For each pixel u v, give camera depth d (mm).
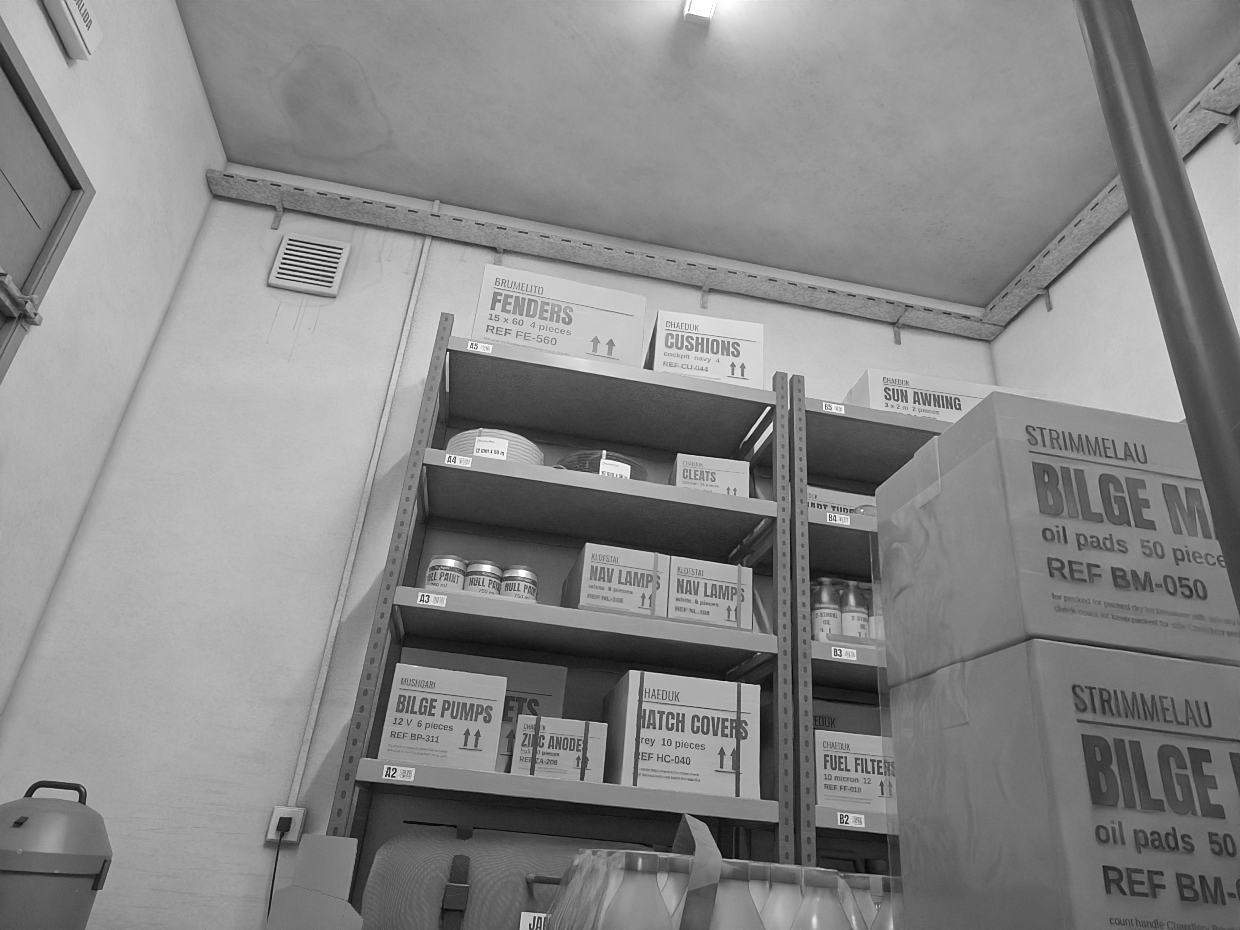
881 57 2701
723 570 2454
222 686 2521
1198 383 319
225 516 2747
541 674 2443
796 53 2713
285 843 2373
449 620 2425
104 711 2432
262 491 2807
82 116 2309
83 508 2656
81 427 2565
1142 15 2500
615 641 2487
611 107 2970
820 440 2935
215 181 3200
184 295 3074
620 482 2438
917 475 928
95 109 2367
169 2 2694
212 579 2652
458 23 2718
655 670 2740
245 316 3083
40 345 2282
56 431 2429
